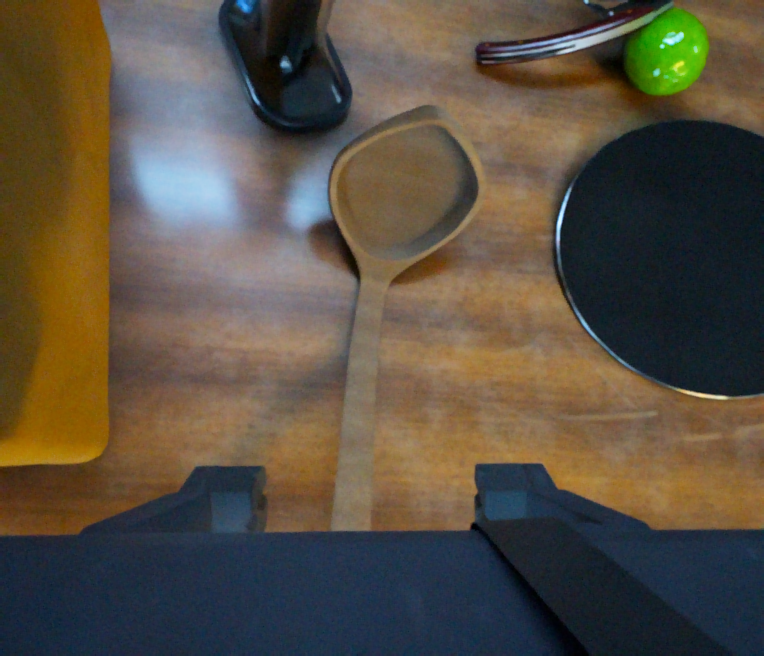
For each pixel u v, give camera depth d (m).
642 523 0.126
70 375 0.250
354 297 0.378
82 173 0.284
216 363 0.353
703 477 0.403
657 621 0.078
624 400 0.402
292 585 0.094
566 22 0.452
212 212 0.369
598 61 0.451
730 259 0.432
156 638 0.083
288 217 0.379
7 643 0.083
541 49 0.411
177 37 0.386
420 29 0.425
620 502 0.388
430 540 0.106
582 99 0.442
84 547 0.104
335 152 0.394
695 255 0.427
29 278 0.193
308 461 0.353
